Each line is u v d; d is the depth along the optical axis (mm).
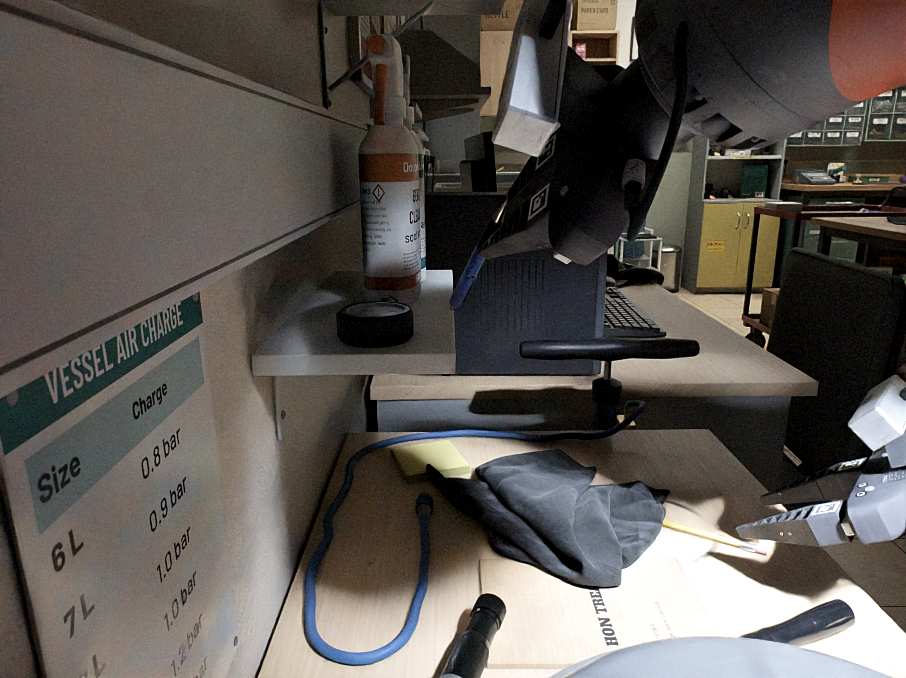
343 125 653
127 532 282
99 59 196
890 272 5098
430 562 587
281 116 410
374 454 802
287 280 580
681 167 5379
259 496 489
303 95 652
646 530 600
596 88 325
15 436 210
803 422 1360
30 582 217
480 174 1354
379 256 596
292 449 592
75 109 183
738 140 280
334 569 578
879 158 5364
